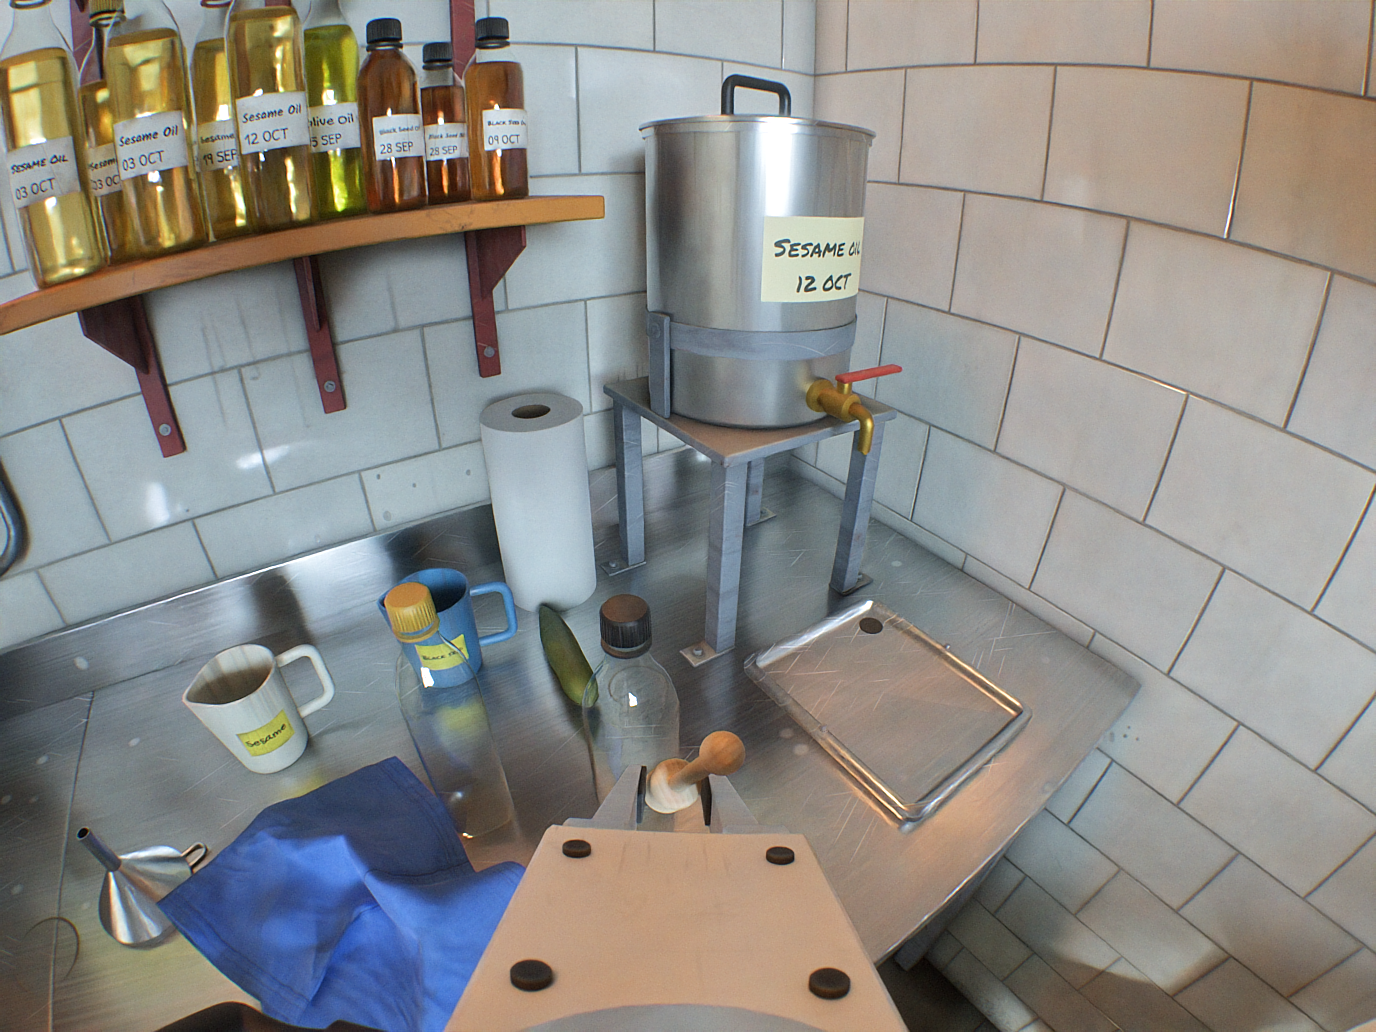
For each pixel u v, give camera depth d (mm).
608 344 764
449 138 484
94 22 285
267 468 597
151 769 470
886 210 721
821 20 684
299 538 648
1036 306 593
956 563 792
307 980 326
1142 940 606
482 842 451
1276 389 399
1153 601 556
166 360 491
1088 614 632
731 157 446
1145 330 496
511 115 426
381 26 352
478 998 66
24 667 484
